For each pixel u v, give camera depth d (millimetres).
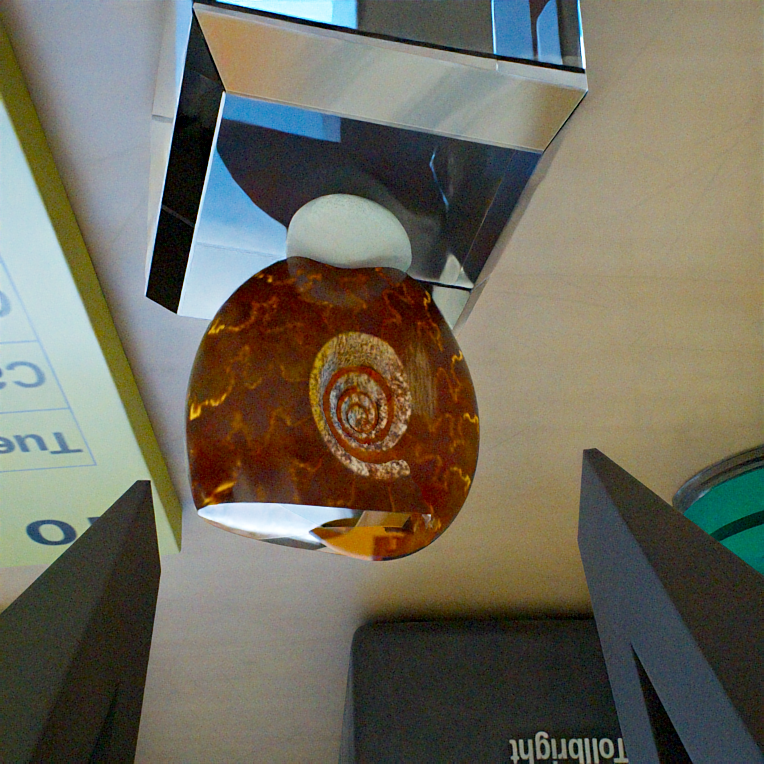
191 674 391
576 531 320
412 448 152
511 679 344
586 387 264
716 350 254
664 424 278
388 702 339
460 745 336
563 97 151
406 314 159
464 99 148
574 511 311
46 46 181
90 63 184
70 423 245
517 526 316
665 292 237
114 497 271
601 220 219
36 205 193
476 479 295
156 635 363
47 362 228
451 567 335
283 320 152
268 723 433
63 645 111
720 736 104
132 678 129
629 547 123
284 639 371
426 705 340
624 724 130
